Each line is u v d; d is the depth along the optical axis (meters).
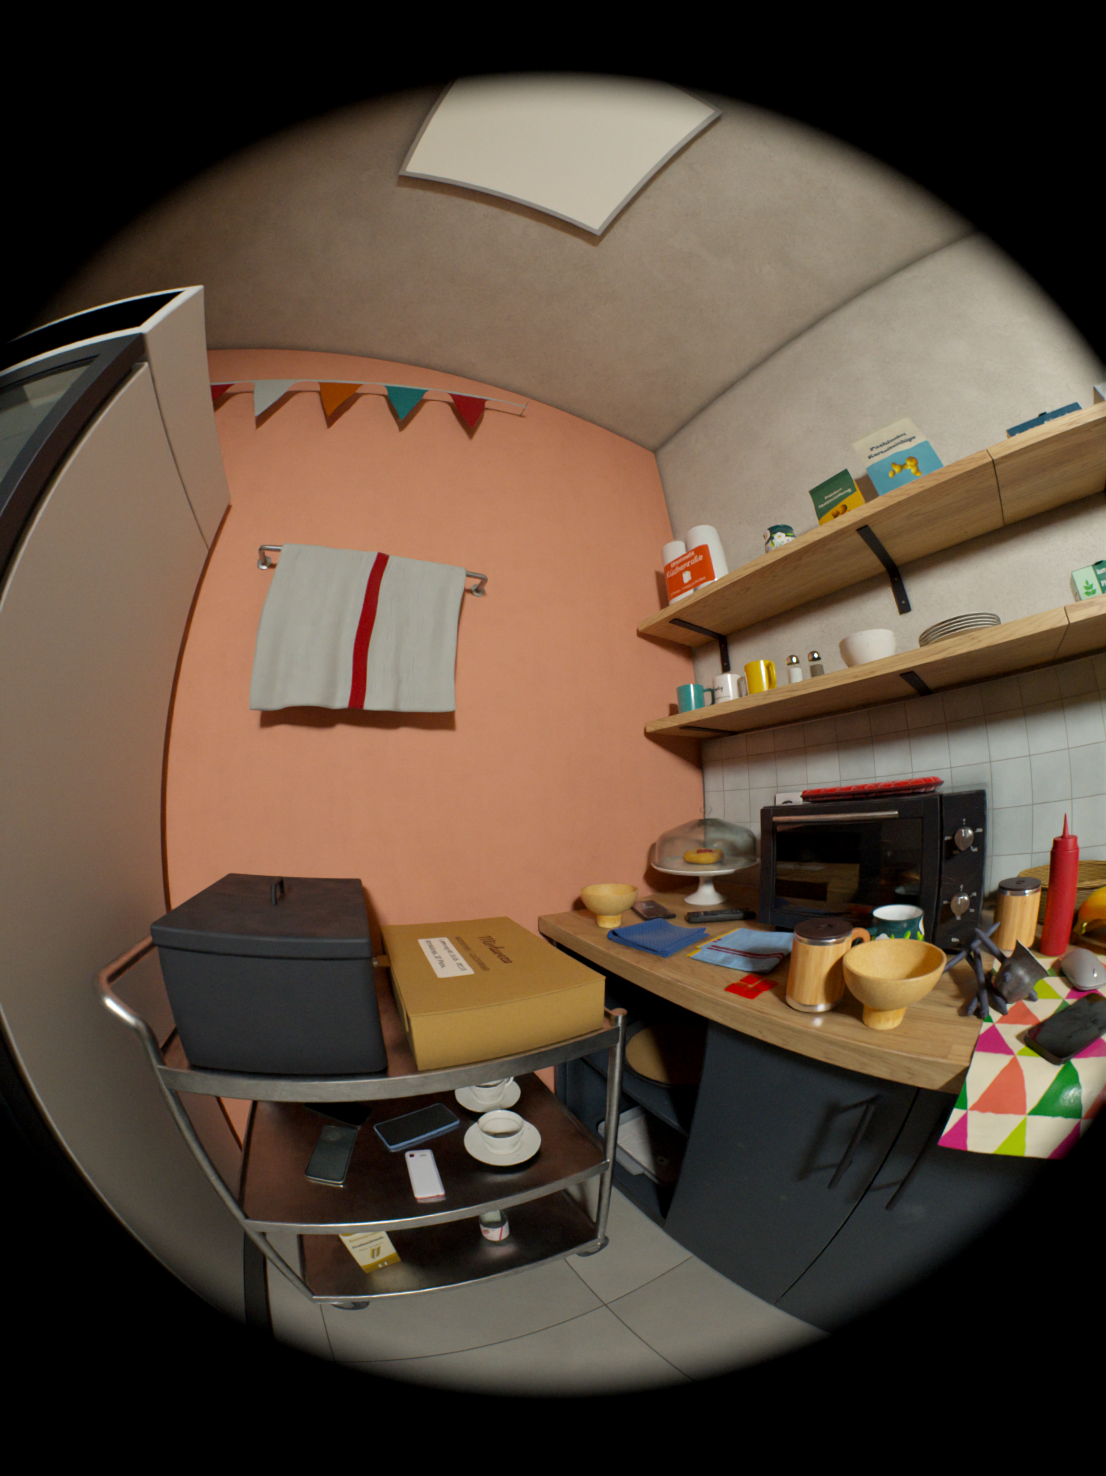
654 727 1.115
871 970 0.322
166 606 0.507
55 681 0.224
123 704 0.402
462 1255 0.305
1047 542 0.294
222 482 0.591
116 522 0.279
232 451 0.693
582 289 0.720
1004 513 0.354
